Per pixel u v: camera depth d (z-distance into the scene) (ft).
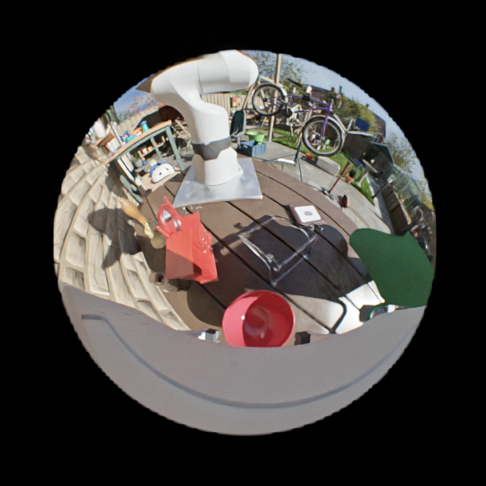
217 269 0.726
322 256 0.768
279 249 0.791
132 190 1.630
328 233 0.859
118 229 0.782
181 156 5.690
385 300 0.301
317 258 0.762
